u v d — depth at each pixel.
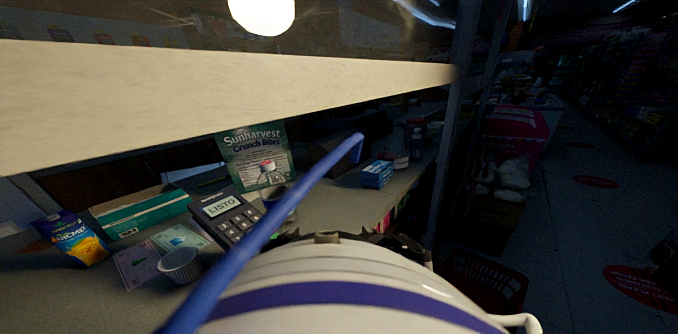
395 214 0.801
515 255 1.358
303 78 0.197
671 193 1.869
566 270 1.236
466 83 0.846
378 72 0.299
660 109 2.510
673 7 6.923
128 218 0.534
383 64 0.305
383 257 0.059
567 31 8.374
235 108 0.155
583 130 3.806
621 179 2.145
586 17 7.966
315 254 0.057
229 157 0.644
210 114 0.143
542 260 1.310
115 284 0.408
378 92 0.314
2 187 1.114
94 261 0.459
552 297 1.097
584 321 0.985
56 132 0.095
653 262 1.151
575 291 1.118
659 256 1.127
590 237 1.458
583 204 1.805
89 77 0.099
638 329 0.942
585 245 1.396
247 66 0.154
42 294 0.398
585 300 1.072
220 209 0.389
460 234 1.567
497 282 1.194
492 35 8.300
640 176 2.176
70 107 0.097
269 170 0.466
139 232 0.557
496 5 5.922
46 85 0.090
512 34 8.173
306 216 0.575
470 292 1.147
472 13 0.645
